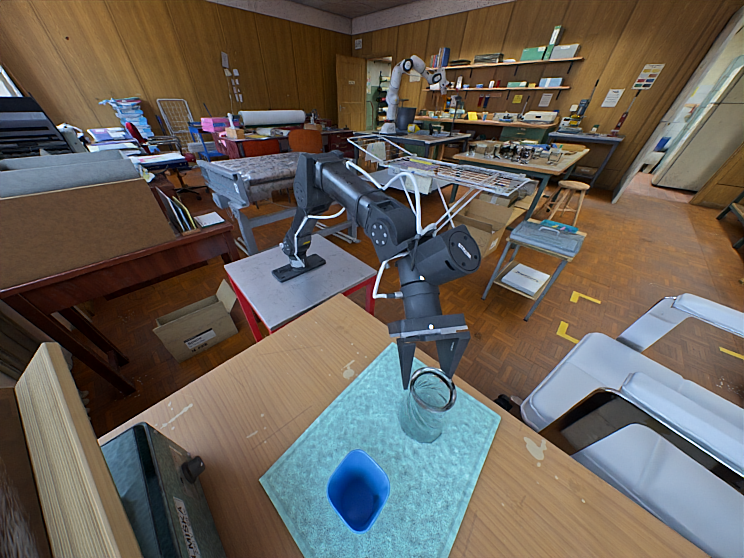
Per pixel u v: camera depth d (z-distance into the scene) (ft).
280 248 3.103
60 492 0.587
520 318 5.261
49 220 2.418
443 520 1.039
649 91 10.991
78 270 2.710
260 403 1.441
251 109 17.214
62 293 2.747
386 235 1.122
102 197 2.608
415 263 1.082
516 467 1.205
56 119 11.653
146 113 13.668
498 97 14.907
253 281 2.535
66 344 2.958
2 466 0.622
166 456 0.943
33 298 2.603
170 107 14.248
